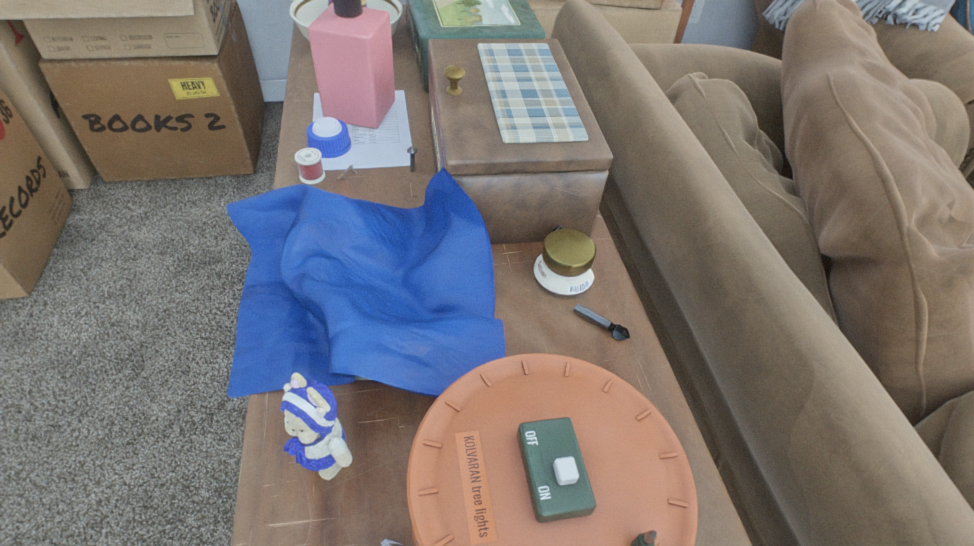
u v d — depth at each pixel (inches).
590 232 24.37
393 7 35.28
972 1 57.74
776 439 18.33
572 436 13.95
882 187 19.94
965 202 22.16
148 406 50.28
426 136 29.14
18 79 57.46
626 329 21.11
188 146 67.28
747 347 19.67
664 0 47.60
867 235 19.24
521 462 14.07
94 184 69.54
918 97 30.48
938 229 20.31
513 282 22.73
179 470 46.68
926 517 14.32
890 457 15.33
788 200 26.50
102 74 59.57
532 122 22.19
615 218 34.05
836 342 18.24
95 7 52.25
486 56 25.58
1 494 44.30
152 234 64.26
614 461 14.25
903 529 14.52
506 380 15.64
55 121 62.44
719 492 17.44
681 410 19.29
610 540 12.95
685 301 23.90
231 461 47.26
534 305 22.00
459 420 14.73
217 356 54.25
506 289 22.46
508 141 21.38
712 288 21.61
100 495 44.71
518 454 14.21
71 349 53.45
